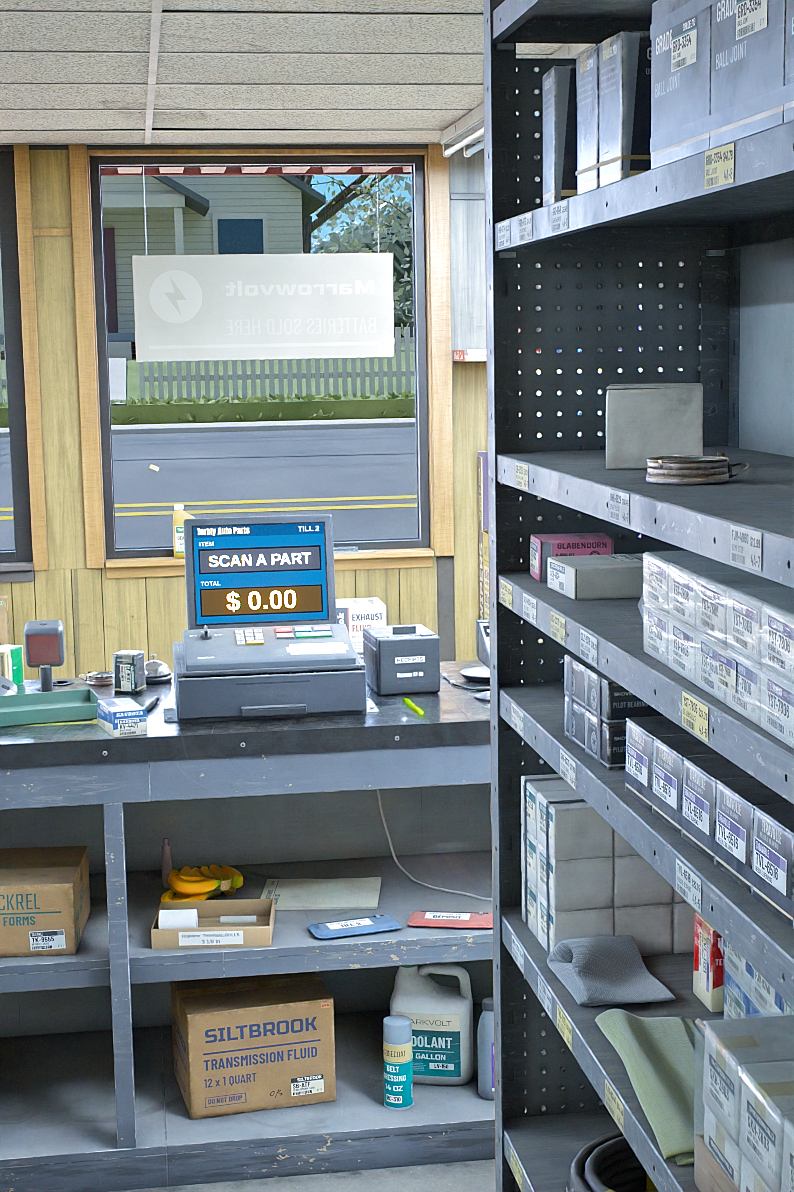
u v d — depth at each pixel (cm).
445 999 408.0
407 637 406.0
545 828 202.9
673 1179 149.2
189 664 380.6
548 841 201.7
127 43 488.0
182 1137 385.9
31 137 699.0
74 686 425.8
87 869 407.3
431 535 767.0
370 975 456.4
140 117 645.5
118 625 751.3
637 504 152.0
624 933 202.3
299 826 448.3
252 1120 393.8
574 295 213.7
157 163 733.3
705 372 216.5
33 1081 417.0
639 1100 163.3
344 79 560.1
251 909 404.7
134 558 752.7
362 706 384.9
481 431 762.7
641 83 166.4
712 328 215.9
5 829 437.4
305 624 408.2
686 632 144.3
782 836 126.7
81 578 746.3
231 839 446.1
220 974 383.9
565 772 181.8
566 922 201.0
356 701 384.6
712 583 137.1
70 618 747.9
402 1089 397.0
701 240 213.9
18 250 723.5
